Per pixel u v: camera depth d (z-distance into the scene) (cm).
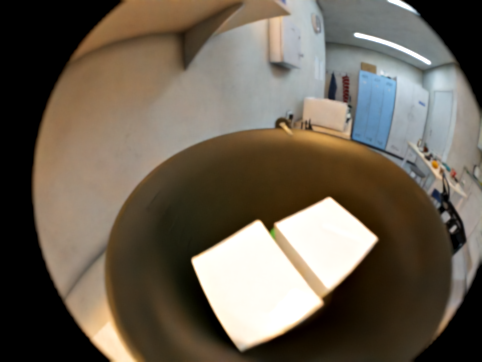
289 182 26.4
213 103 49.0
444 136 97.0
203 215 20.2
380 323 5.3
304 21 73.5
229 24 25.5
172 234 13.7
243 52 48.1
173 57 27.3
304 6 61.6
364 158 18.3
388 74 178.8
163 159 40.1
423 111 153.5
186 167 17.0
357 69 236.7
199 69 37.2
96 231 21.7
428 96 123.4
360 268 17.3
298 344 9.6
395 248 11.5
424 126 168.3
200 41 24.8
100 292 13.0
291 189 27.0
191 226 17.7
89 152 17.4
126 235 7.5
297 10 58.5
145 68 22.2
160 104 32.2
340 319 12.0
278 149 23.7
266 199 27.8
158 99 30.9
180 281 11.3
